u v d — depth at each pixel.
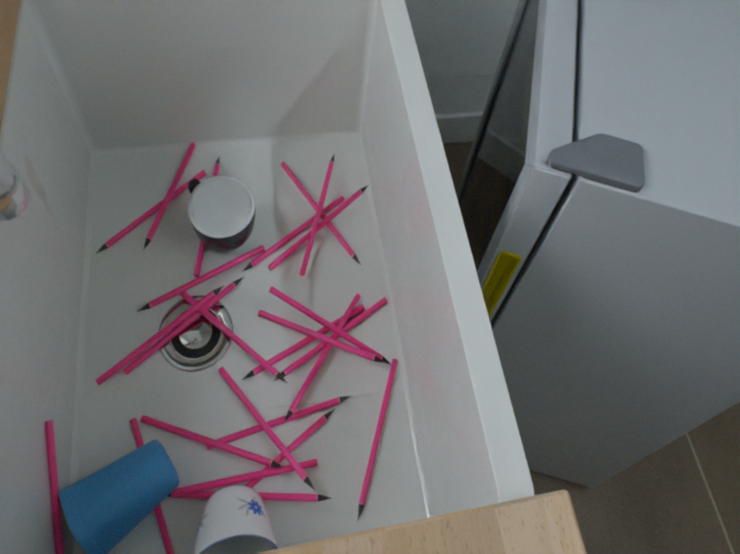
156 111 0.775
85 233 0.744
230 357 0.700
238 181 0.740
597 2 0.741
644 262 0.682
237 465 0.647
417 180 0.597
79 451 0.633
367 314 0.740
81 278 0.714
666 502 1.354
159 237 0.761
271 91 0.787
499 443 0.465
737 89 0.699
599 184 0.605
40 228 0.602
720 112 0.677
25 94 0.597
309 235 0.772
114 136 0.794
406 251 0.665
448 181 0.577
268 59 0.745
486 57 1.536
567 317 0.809
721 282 0.679
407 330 0.692
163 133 0.807
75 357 0.667
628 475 1.372
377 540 0.387
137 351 0.677
